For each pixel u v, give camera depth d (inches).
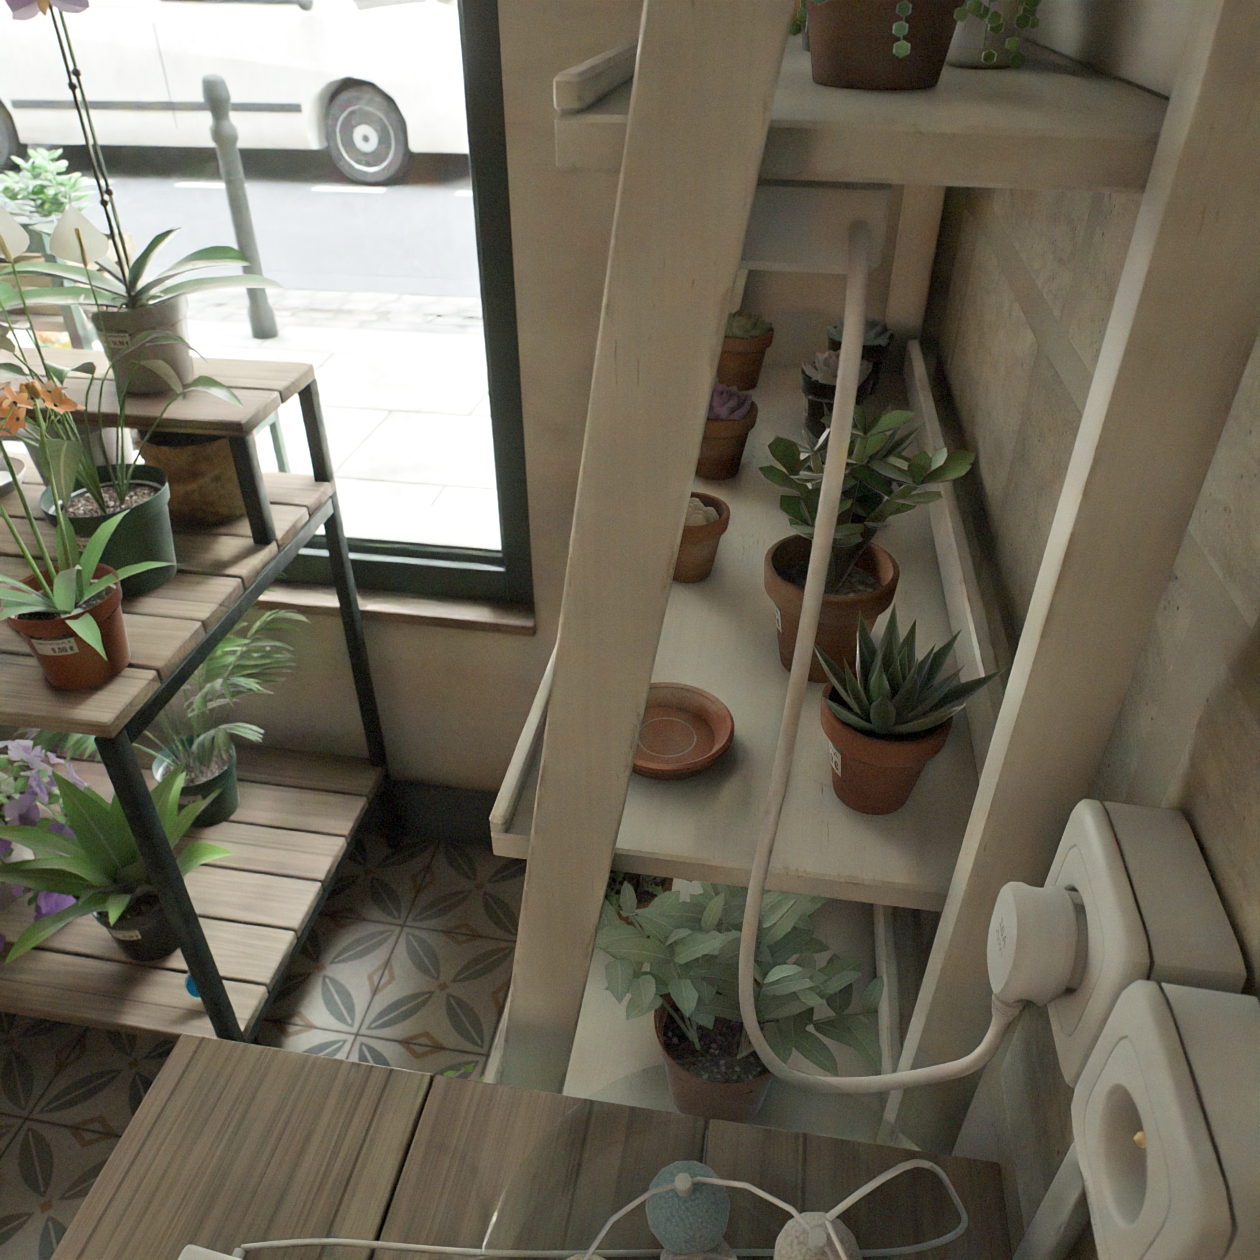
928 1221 18.92
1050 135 12.00
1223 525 14.90
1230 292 11.76
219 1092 21.03
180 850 57.83
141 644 39.98
